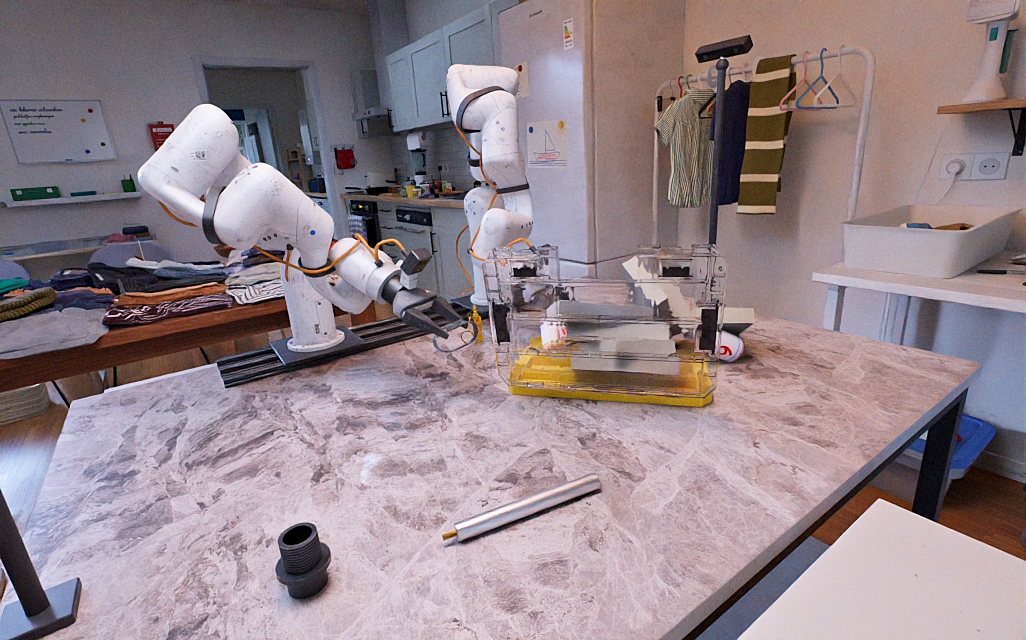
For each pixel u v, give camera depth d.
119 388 1.068
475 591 0.504
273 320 1.802
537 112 2.364
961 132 1.660
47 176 3.873
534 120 2.394
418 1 4.255
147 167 0.767
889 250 1.389
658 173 2.340
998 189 1.618
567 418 0.820
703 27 2.292
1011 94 1.548
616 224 2.369
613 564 0.526
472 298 1.425
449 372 1.029
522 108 2.447
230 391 1.008
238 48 4.407
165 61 4.138
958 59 1.627
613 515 0.596
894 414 0.768
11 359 1.362
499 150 1.097
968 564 0.504
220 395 0.993
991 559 0.508
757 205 1.961
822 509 0.605
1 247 3.786
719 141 1.187
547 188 2.426
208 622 0.489
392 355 1.141
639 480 0.655
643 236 2.497
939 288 1.243
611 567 0.522
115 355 1.557
